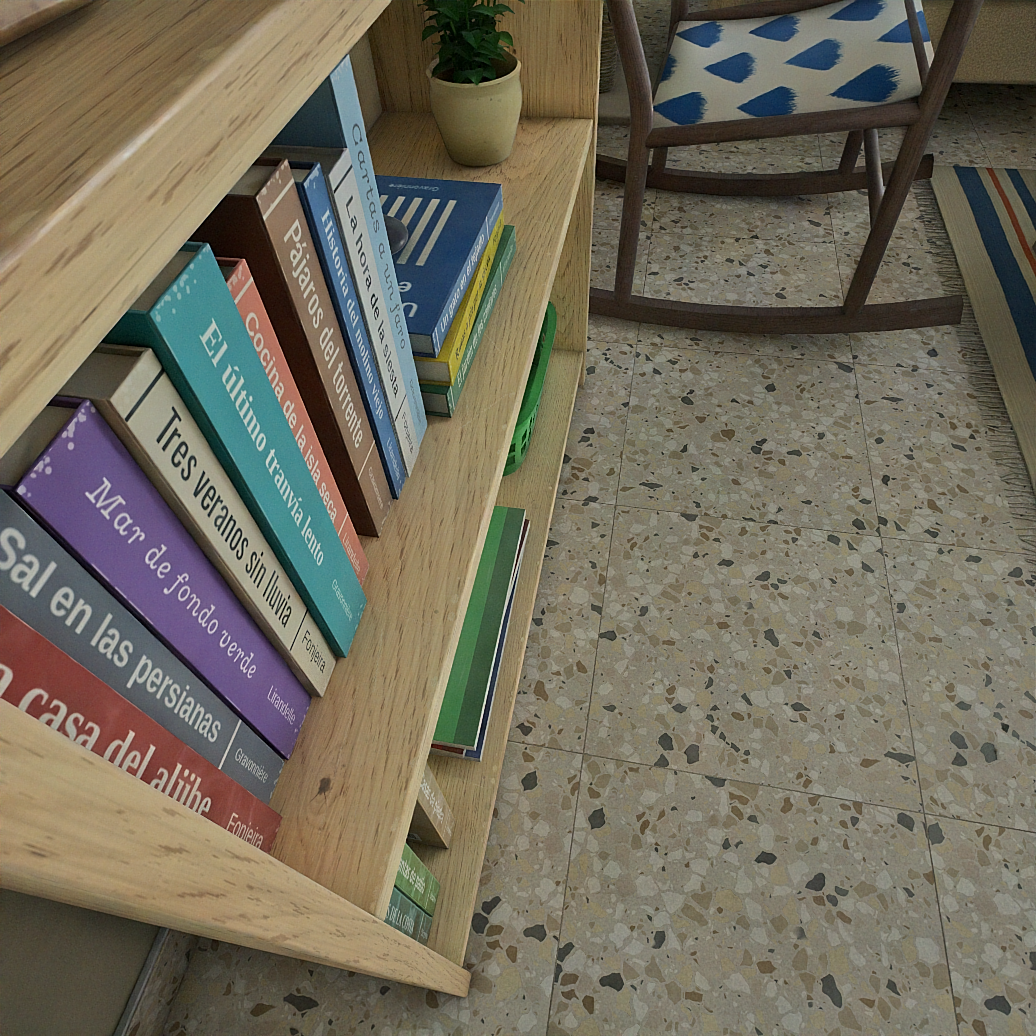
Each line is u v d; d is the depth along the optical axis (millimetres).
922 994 686
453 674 784
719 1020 680
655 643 930
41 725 115
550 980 706
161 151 131
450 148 799
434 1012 694
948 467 1094
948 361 1243
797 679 891
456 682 778
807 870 757
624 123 1855
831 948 712
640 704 879
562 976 707
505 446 543
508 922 739
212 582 296
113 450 229
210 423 263
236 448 281
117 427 228
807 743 841
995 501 1049
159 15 164
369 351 419
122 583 242
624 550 1024
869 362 1250
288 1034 688
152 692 268
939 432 1140
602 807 806
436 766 763
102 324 122
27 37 159
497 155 799
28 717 113
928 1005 680
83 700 218
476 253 588
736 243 1500
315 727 406
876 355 1261
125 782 138
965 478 1079
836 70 1101
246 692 337
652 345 1305
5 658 188
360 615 447
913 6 1148
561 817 801
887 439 1135
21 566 202
